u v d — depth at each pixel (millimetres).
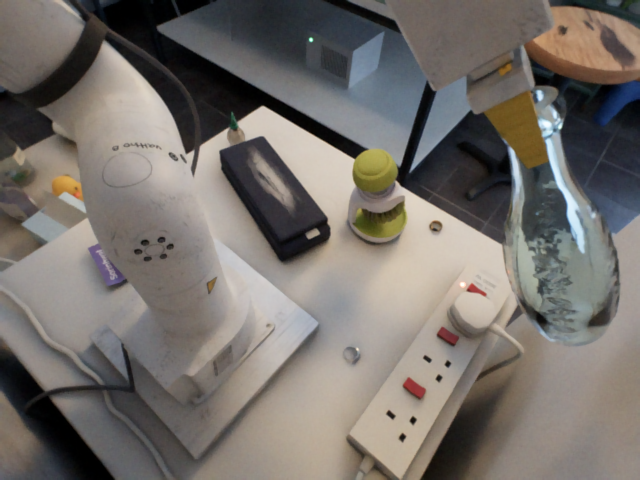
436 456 699
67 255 561
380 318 528
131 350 395
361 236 594
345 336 510
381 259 583
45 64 272
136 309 421
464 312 471
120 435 432
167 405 436
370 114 2005
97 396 454
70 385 460
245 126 745
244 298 435
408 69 2265
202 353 397
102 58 290
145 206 251
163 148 283
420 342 476
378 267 575
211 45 2310
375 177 492
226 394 446
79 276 543
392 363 493
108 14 2832
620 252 505
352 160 705
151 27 2341
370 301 542
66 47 272
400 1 167
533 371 514
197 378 395
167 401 439
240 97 2412
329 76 2157
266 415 450
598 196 2064
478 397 693
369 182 497
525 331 689
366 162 503
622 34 1519
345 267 572
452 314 487
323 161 700
